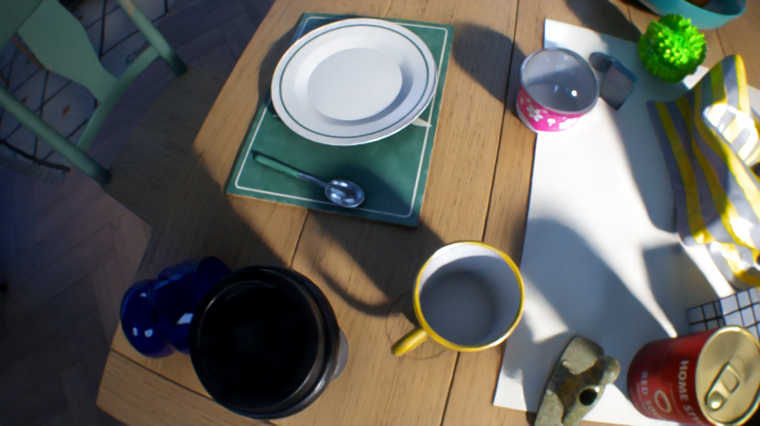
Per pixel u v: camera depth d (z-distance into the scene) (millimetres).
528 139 433
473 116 447
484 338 327
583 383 280
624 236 381
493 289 346
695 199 359
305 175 411
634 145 422
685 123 418
